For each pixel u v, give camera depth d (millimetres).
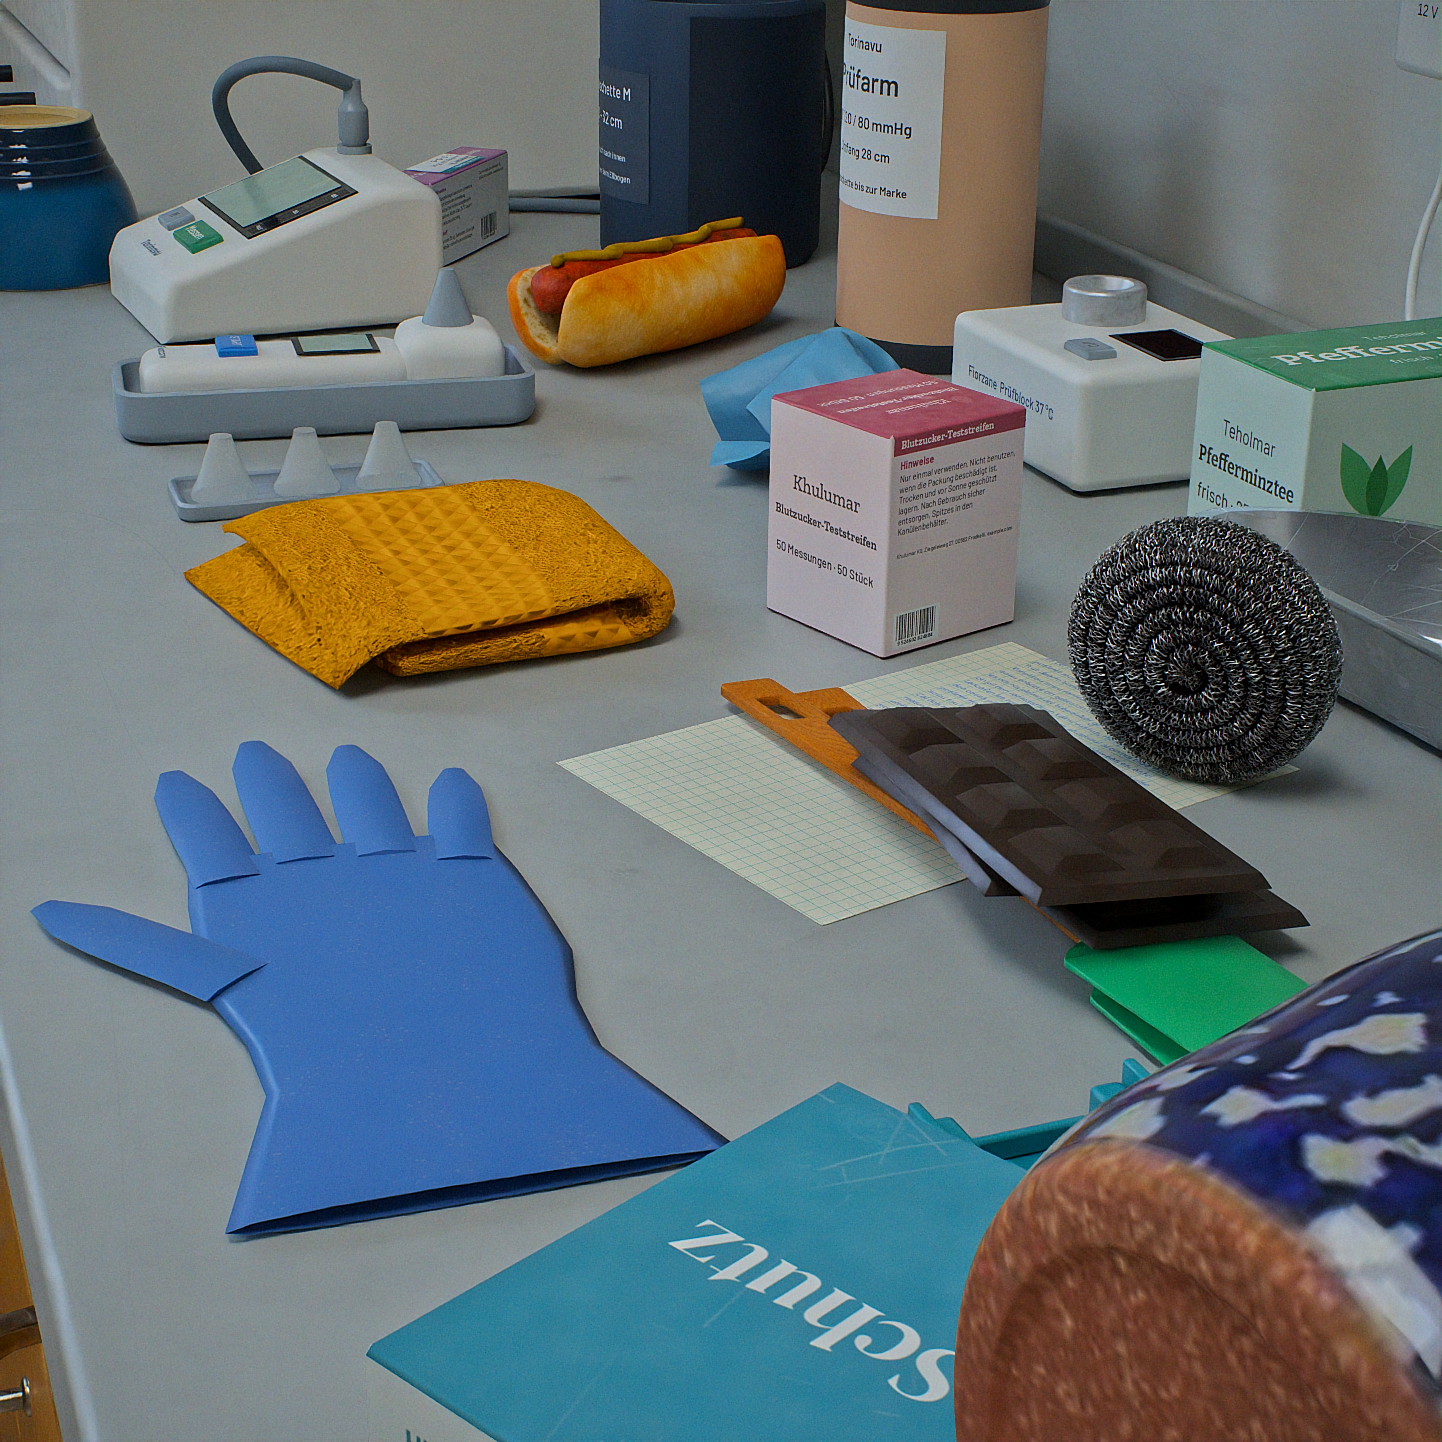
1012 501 862
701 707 807
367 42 1426
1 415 1088
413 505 925
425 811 733
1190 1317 232
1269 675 724
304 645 831
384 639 808
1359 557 866
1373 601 866
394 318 1229
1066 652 856
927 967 653
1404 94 1093
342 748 763
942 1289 372
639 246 1187
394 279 1221
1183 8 1250
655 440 1072
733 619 880
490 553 885
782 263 1227
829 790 751
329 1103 579
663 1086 597
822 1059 610
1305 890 697
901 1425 344
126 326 1228
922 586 847
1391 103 1102
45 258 1283
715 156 1317
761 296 1218
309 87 1423
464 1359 355
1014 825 653
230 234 1212
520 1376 352
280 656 841
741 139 1316
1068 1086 600
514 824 726
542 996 627
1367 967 259
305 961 639
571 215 1477
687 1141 568
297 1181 550
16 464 1026
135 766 759
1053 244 1342
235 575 885
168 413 1046
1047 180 1400
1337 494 886
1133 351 1020
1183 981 622
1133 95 1303
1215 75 1230
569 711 803
